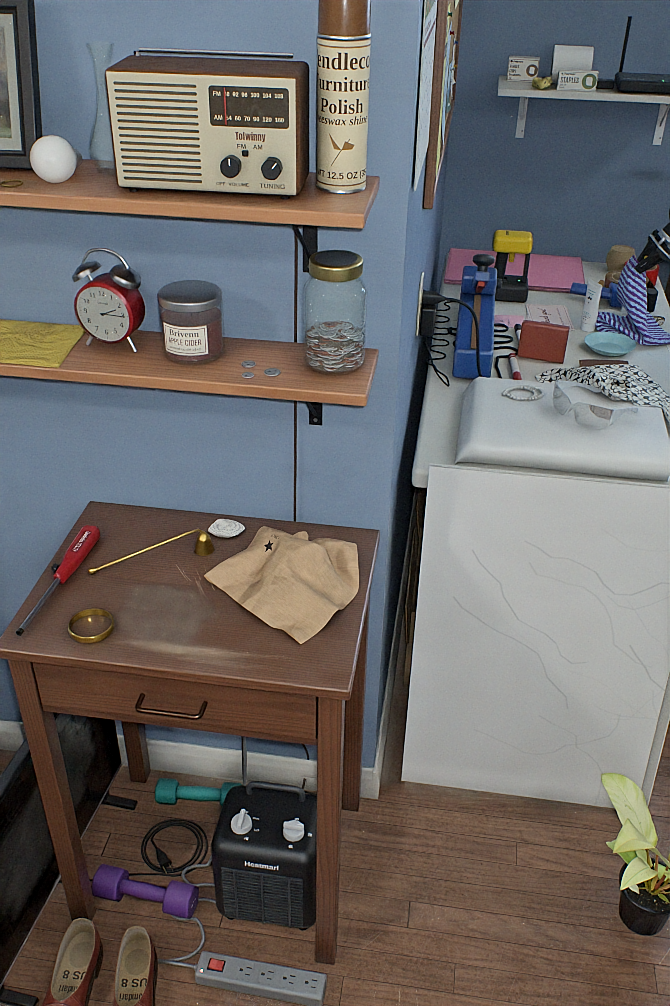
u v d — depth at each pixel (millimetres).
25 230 1456
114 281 1366
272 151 1179
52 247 1466
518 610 1865
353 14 1125
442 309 2414
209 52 1207
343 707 1389
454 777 2075
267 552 1521
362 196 1235
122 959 1720
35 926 1803
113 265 1467
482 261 1973
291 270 1428
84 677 1416
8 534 1809
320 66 1169
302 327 1478
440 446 1850
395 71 1252
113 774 2045
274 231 1398
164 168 1207
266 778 2076
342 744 1437
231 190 1213
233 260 1433
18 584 1879
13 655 1391
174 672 1361
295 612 1448
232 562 1528
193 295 1369
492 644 1908
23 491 1745
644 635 1848
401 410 1722
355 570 1529
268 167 1175
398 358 1484
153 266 1458
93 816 1967
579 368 2024
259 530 1588
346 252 1345
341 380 1372
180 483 1681
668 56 2664
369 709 1928
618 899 1869
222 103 1154
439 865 1926
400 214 1357
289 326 1480
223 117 1163
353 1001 1695
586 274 2635
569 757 2005
